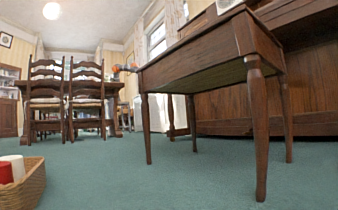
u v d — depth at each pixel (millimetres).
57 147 1278
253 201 296
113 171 618
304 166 409
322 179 292
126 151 1056
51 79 1481
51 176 522
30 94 1369
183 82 618
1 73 2343
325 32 538
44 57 3721
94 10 2791
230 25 342
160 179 512
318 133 616
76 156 912
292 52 719
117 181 504
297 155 532
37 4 2176
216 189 393
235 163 594
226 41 356
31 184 292
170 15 2053
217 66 433
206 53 411
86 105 1700
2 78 2493
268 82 870
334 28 485
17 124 2598
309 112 661
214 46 387
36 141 1758
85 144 1471
